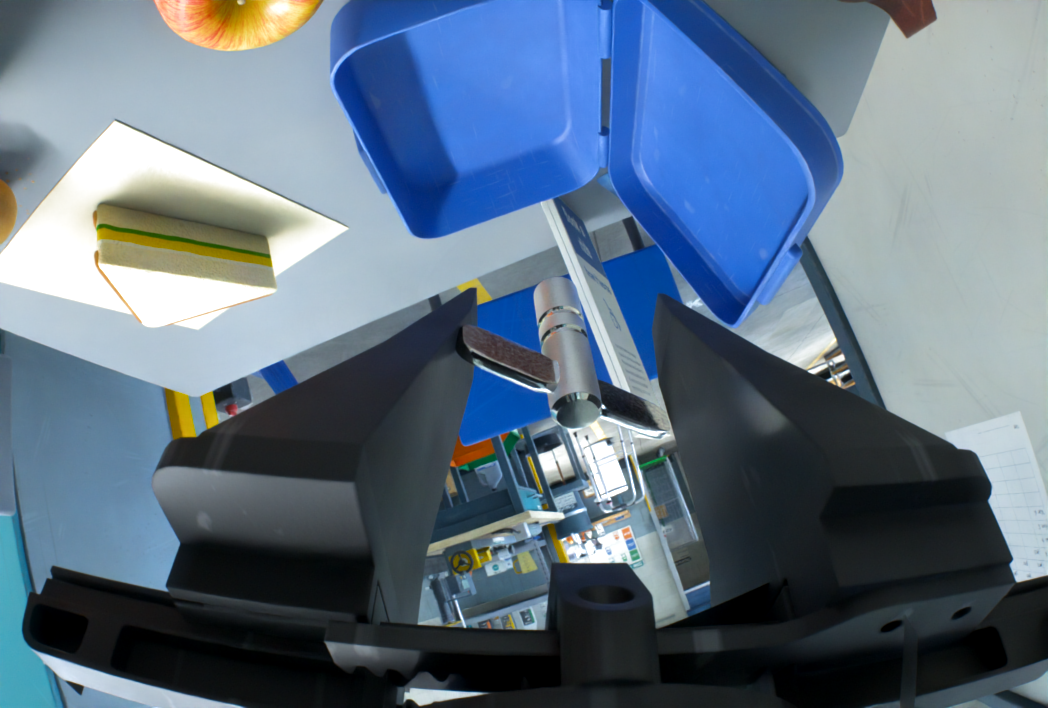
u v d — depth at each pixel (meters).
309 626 0.083
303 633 0.085
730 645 0.074
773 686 0.081
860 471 0.078
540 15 0.366
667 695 0.059
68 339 0.497
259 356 0.673
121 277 0.376
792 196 0.330
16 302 0.419
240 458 0.078
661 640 0.075
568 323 0.144
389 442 0.092
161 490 0.080
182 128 0.349
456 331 0.126
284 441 0.081
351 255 0.556
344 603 0.082
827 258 1.019
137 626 0.083
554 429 5.163
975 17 0.429
